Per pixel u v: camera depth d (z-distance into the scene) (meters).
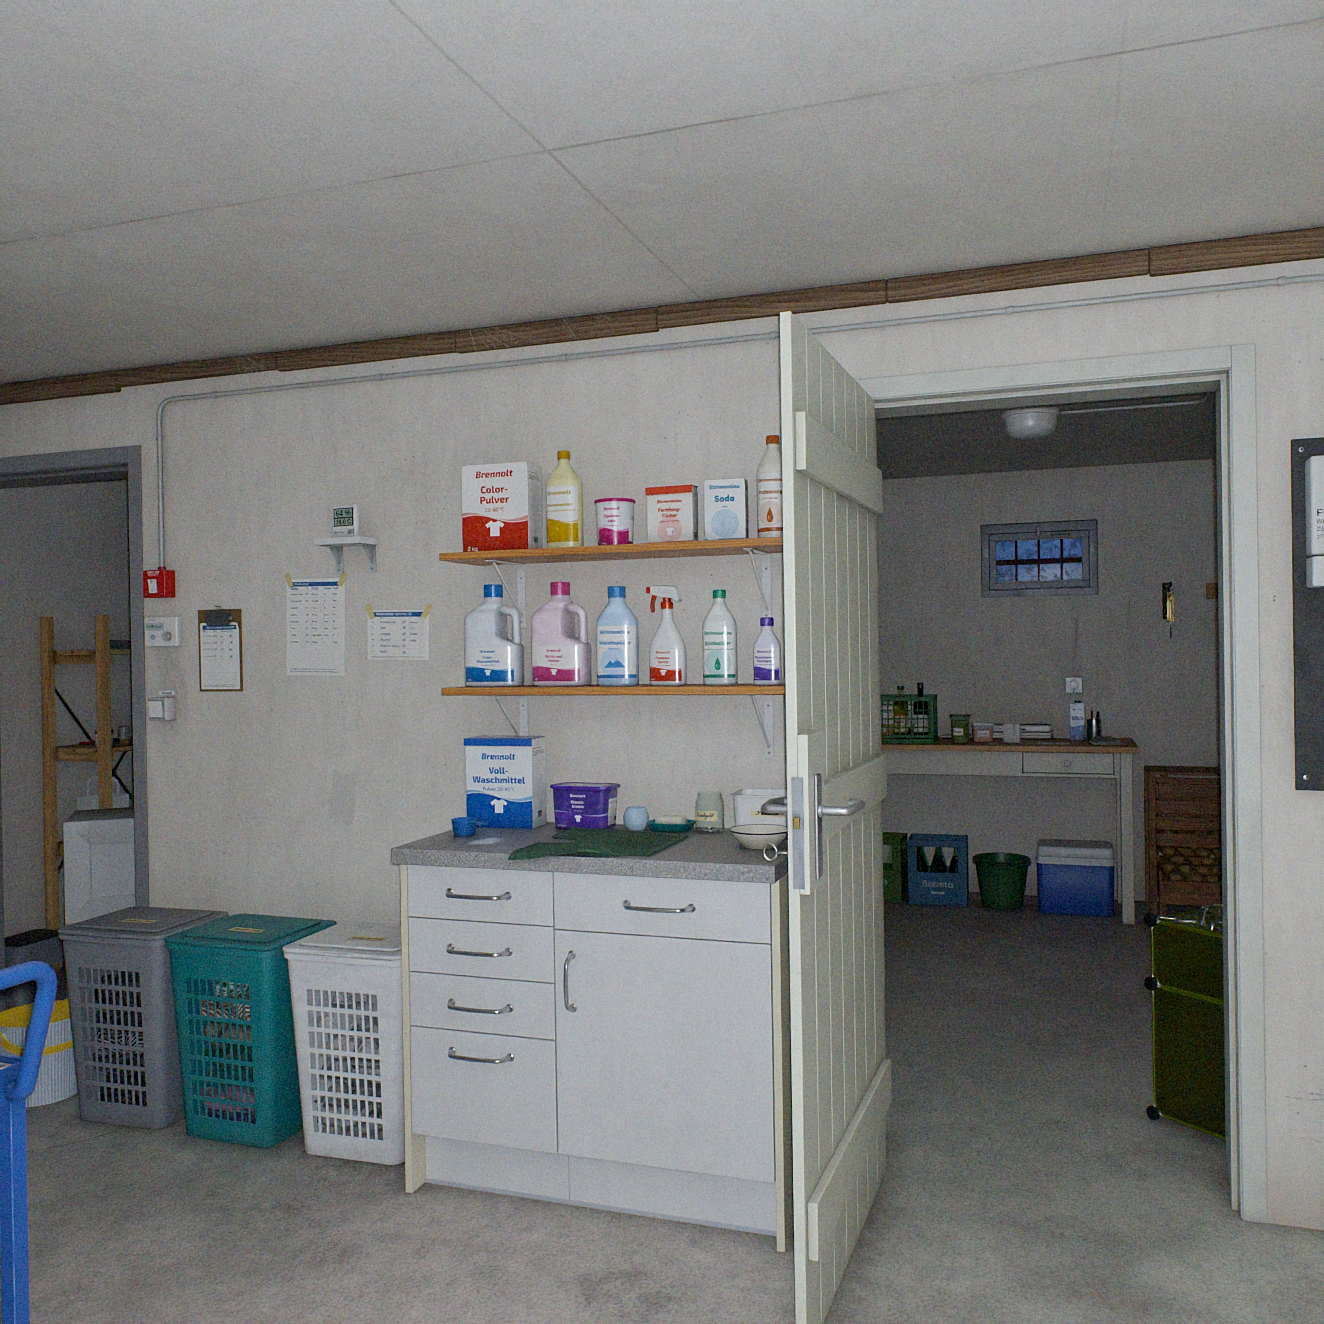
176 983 3.258
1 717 4.827
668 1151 2.686
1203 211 2.510
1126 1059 3.764
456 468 3.368
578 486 3.097
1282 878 2.678
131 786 5.499
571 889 2.759
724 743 3.112
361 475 3.473
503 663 3.135
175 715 3.701
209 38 1.743
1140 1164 3.006
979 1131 3.226
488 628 3.143
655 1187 2.766
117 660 5.427
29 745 4.957
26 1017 3.582
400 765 3.439
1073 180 2.331
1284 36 1.787
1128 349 2.774
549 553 3.011
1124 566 6.078
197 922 3.442
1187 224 2.587
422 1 1.653
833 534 2.480
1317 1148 2.660
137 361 3.635
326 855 3.526
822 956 2.332
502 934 2.820
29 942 4.657
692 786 3.143
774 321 3.056
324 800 3.527
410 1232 2.714
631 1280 2.492
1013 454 5.691
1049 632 6.203
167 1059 3.337
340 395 3.494
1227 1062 2.895
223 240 2.590
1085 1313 2.343
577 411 3.242
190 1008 3.340
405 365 3.420
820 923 2.320
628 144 2.132
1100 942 5.237
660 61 1.833
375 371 3.453
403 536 3.428
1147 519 6.040
